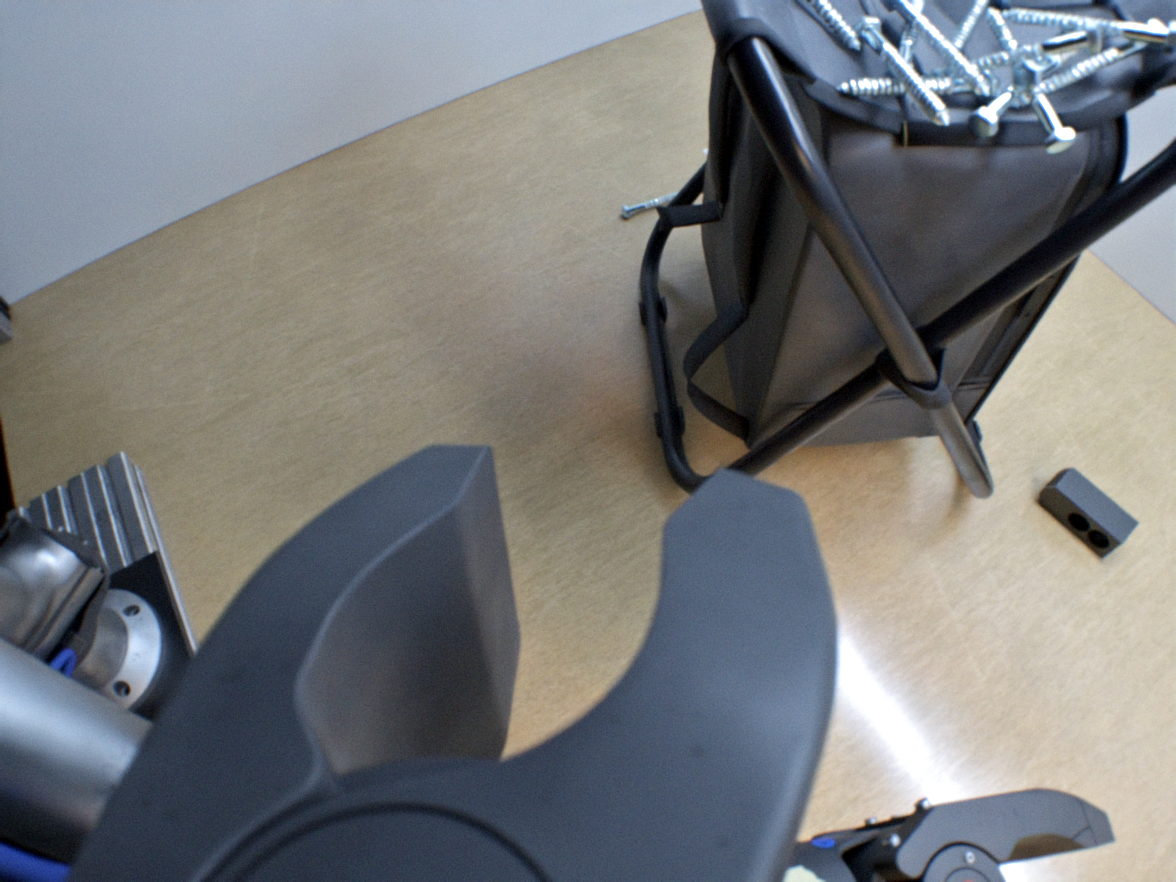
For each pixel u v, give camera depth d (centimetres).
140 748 8.3
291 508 65.4
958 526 61.9
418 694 12.8
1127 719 53.1
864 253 33.7
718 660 9.1
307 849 7.3
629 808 7.6
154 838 7.3
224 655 9.4
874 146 35.0
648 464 66.2
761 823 7.3
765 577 10.7
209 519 65.1
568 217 81.9
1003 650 56.5
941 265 41.3
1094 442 65.4
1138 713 53.2
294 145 86.5
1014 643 56.7
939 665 56.2
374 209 84.0
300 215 84.2
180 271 80.8
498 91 94.3
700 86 93.2
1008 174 35.9
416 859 7.2
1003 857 25.0
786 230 43.0
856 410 54.0
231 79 76.4
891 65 32.9
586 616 59.6
